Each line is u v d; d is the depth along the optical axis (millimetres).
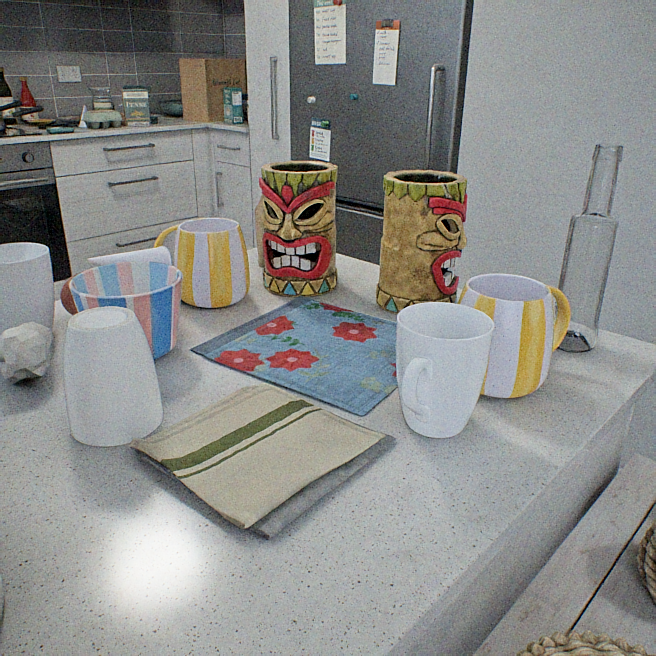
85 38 3012
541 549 584
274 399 551
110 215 2751
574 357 654
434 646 441
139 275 680
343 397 566
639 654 379
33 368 568
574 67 1571
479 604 491
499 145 1775
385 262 752
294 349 658
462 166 1880
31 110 2531
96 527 411
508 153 1763
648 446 1728
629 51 1473
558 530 611
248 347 661
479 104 1781
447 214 703
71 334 473
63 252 2641
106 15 3054
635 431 1741
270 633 337
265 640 333
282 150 2673
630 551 576
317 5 2110
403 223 713
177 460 462
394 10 1908
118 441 496
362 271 912
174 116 3274
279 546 397
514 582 548
